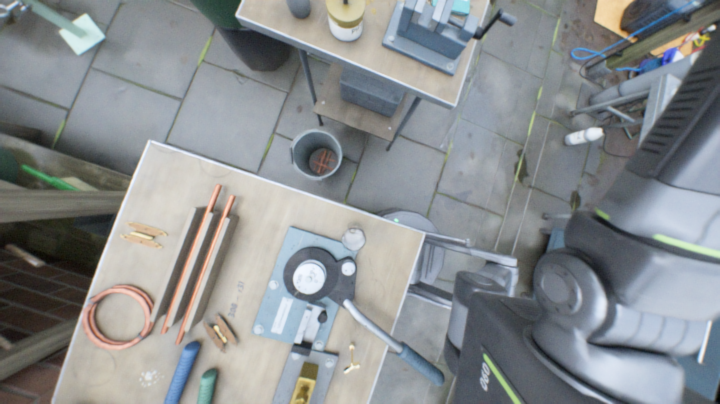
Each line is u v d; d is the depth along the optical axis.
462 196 1.331
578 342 0.174
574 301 0.180
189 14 1.135
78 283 0.796
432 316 1.283
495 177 1.367
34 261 0.361
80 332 0.314
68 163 0.784
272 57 1.114
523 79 1.419
